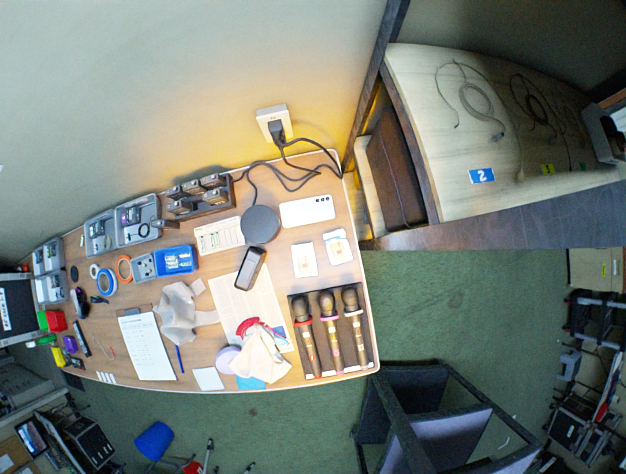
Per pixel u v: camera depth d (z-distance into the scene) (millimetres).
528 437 407
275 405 1362
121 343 657
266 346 636
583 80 231
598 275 967
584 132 268
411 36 265
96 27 101
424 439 705
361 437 1160
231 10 181
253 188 684
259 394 1366
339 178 660
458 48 282
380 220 608
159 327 662
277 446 1340
